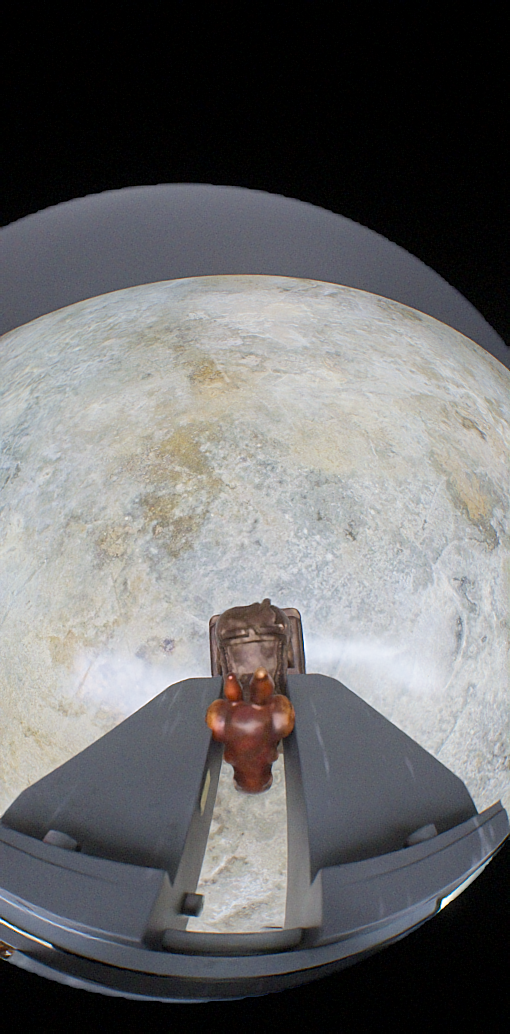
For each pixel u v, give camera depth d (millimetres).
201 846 55
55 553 210
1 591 214
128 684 171
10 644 199
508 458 142
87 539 206
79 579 199
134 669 173
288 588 166
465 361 180
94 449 233
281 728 69
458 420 165
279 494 183
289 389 208
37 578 208
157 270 340
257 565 173
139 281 370
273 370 219
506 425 147
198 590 177
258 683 66
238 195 102
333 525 169
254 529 180
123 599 187
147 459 215
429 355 192
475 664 123
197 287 322
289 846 54
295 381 210
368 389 193
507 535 132
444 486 156
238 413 210
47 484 235
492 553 134
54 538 214
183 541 188
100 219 189
